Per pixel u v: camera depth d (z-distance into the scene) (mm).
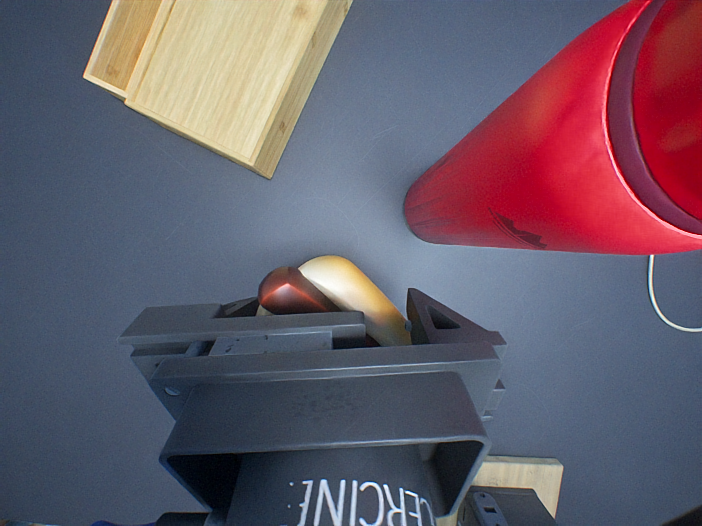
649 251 84
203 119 262
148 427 355
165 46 257
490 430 346
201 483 79
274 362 78
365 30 305
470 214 149
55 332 346
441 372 77
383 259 329
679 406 338
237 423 67
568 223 90
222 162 322
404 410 68
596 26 77
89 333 345
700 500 349
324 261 124
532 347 335
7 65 317
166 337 91
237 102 260
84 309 342
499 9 300
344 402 71
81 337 346
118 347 346
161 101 261
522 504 316
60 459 363
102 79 280
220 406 71
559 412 342
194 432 66
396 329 147
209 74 258
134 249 334
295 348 85
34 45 314
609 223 80
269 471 63
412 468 68
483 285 329
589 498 352
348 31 306
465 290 330
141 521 369
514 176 101
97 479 364
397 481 62
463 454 77
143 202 328
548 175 86
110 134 322
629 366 335
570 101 76
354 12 304
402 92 311
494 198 119
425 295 142
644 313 328
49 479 366
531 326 332
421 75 309
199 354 90
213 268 334
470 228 162
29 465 365
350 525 52
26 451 363
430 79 309
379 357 78
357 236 327
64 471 364
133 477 363
